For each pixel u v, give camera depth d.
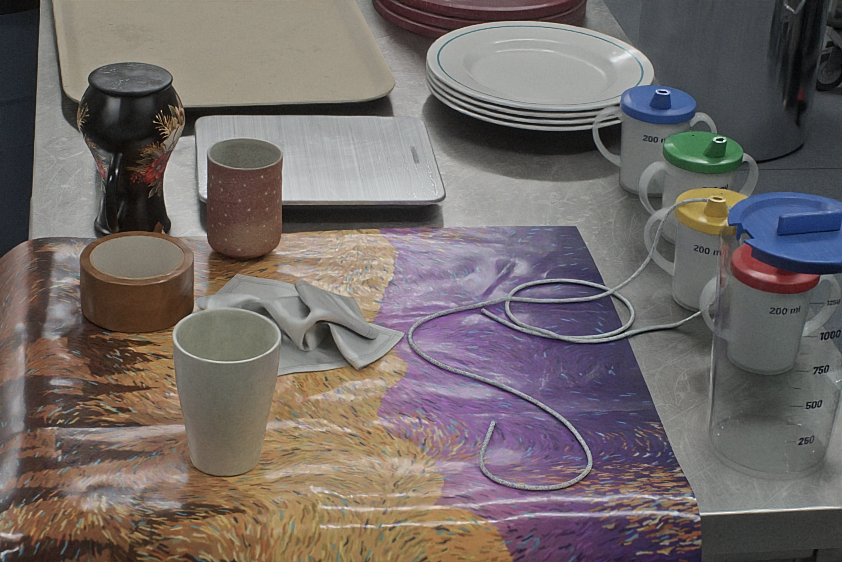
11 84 2.913
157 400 1.525
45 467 1.429
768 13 3.927
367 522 1.392
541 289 1.724
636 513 1.424
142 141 1.697
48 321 1.620
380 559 1.390
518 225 1.837
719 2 3.925
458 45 2.125
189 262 1.630
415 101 2.086
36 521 1.366
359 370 1.584
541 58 2.138
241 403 1.395
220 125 1.953
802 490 1.468
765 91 4.015
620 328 1.663
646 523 1.423
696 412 1.558
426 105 2.078
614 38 2.159
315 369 1.577
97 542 1.358
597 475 1.458
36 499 1.392
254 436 1.425
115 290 1.596
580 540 1.414
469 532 1.401
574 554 1.414
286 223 1.812
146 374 1.559
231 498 1.408
